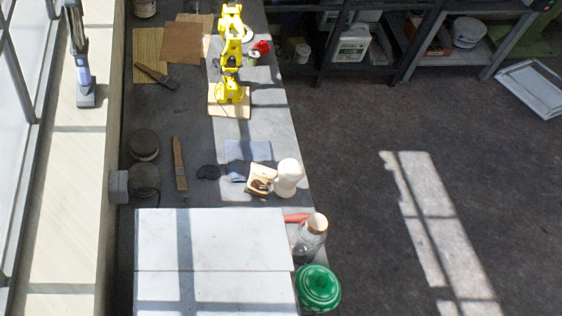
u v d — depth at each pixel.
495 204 2.396
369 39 2.708
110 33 1.439
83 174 1.117
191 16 2.065
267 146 1.610
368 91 2.910
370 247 2.271
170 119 1.709
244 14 2.075
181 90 1.798
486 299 2.101
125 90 1.807
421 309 2.083
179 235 1.113
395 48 3.146
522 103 2.811
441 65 2.833
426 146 2.635
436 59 2.854
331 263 2.227
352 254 2.252
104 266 1.130
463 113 2.776
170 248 1.093
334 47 2.672
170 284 1.040
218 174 1.541
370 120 2.765
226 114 1.686
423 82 2.943
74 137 1.189
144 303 1.016
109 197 1.255
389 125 2.737
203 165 1.578
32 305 0.927
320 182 2.509
